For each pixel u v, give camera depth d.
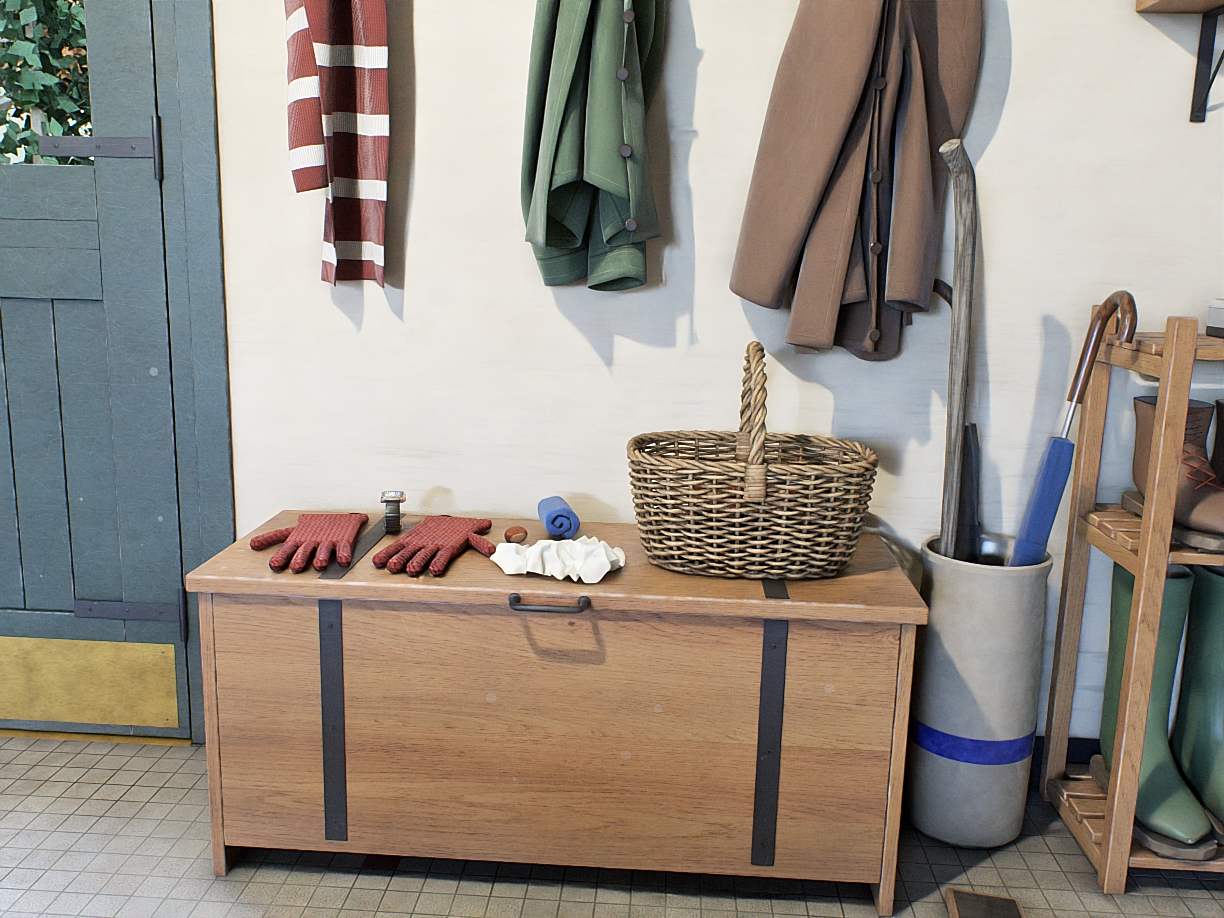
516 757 1.505
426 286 1.788
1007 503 1.797
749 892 1.566
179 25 1.720
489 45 1.708
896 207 1.569
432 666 1.487
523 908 1.516
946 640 1.650
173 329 1.829
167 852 1.630
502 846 1.533
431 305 1.794
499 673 1.482
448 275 1.782
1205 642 1.692
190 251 1.790
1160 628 1.660
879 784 1.479
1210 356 1.428
